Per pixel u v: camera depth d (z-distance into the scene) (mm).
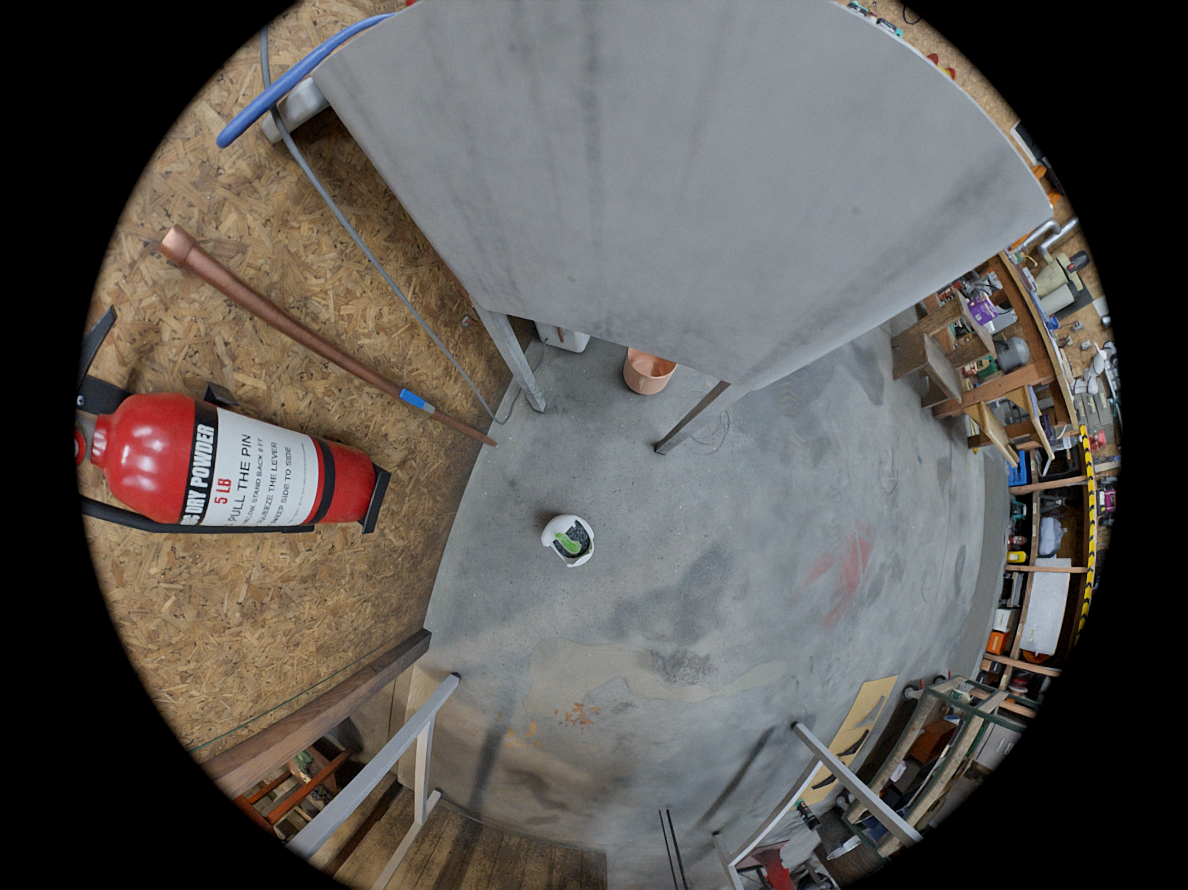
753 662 646
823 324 163
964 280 1250
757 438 840
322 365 250
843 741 464
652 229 153
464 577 727
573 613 707
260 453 127
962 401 668
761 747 525
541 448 831
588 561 749
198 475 66
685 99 65
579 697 628
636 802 466
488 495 794
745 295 177
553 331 801
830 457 821
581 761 544
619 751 559
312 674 228
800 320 172
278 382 191
